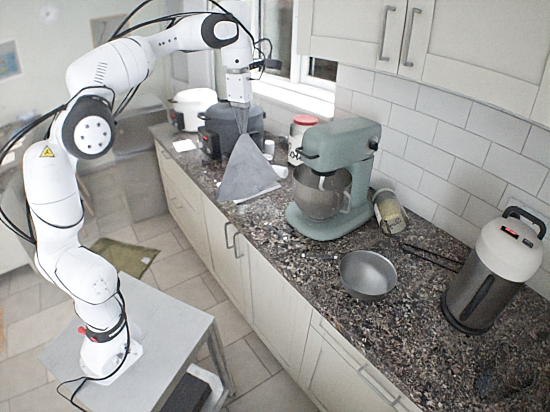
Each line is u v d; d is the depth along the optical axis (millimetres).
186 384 1112
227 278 1536
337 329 705
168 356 745
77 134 413
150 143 2167
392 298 749
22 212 1884
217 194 955
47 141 442
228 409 1237
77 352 710
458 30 471
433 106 865
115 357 666
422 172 997
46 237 471
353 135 821
